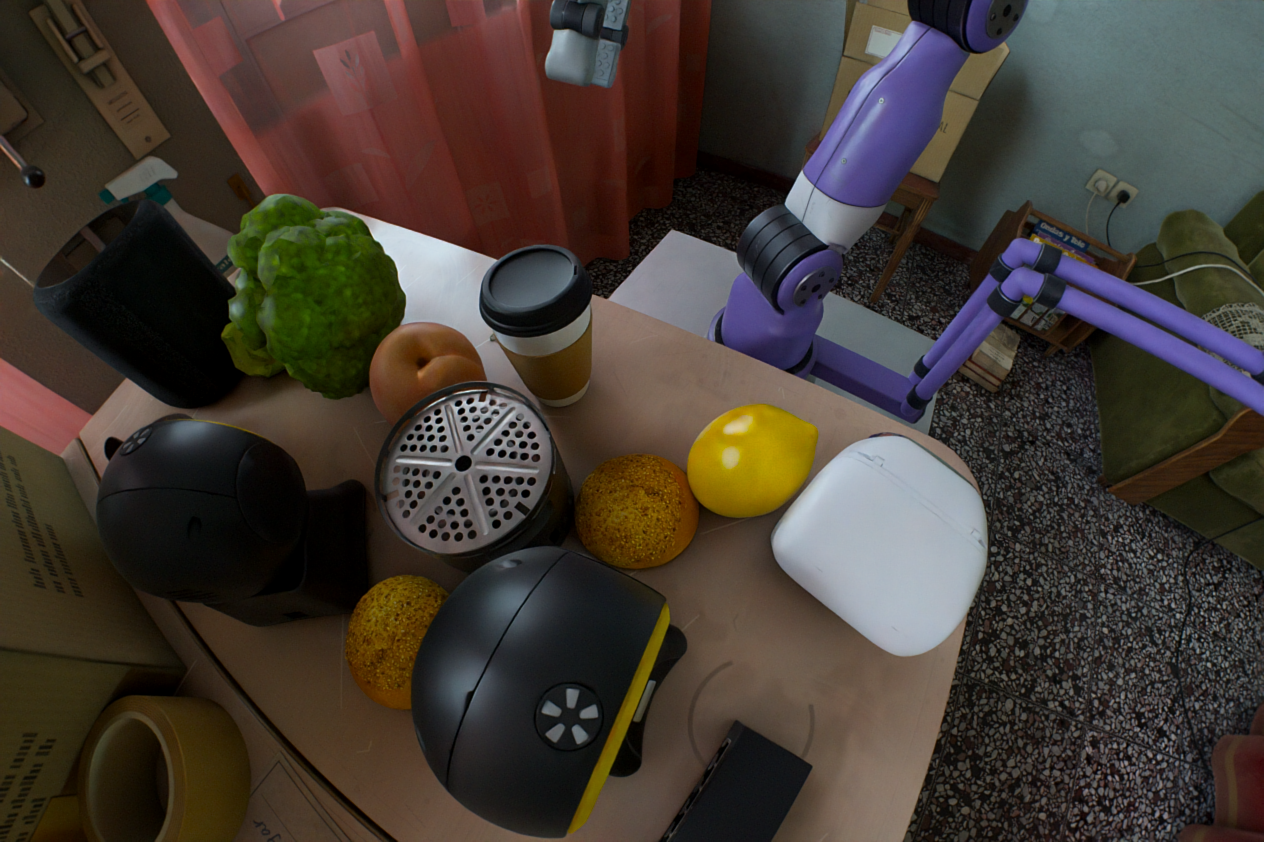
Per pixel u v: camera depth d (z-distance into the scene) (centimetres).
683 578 25.6
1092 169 104.1
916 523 16.2
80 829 13.0
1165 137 83.8
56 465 25.6
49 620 13.7
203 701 19.1
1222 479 73.3
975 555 15.5
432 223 69.5
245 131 40.0
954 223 146.5
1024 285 25.9
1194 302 78.1
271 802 17.5
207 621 22.4
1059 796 68.2
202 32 30.5
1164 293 92.1
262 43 46.3
